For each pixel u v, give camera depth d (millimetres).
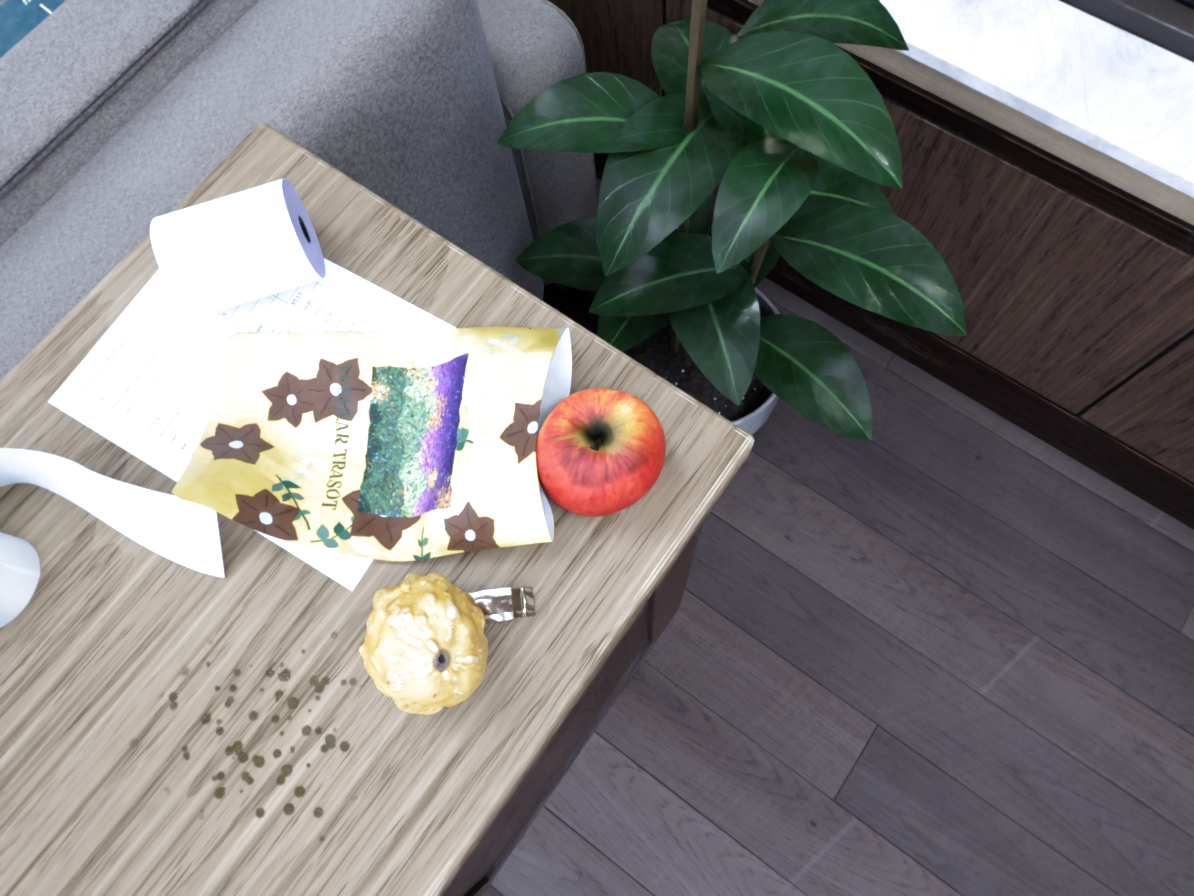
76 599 487
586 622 471
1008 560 1312
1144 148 825
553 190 1107
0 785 455
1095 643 1266
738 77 662
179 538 472
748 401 1194
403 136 791
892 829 1194
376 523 489
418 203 872
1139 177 880
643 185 747
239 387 522
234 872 436
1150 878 1161
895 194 1117
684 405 512
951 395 1406
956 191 1045
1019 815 1194
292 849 439
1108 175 901
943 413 1396
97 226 656
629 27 1174
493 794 444
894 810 1202
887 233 800
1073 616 1280
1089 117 839
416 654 400
